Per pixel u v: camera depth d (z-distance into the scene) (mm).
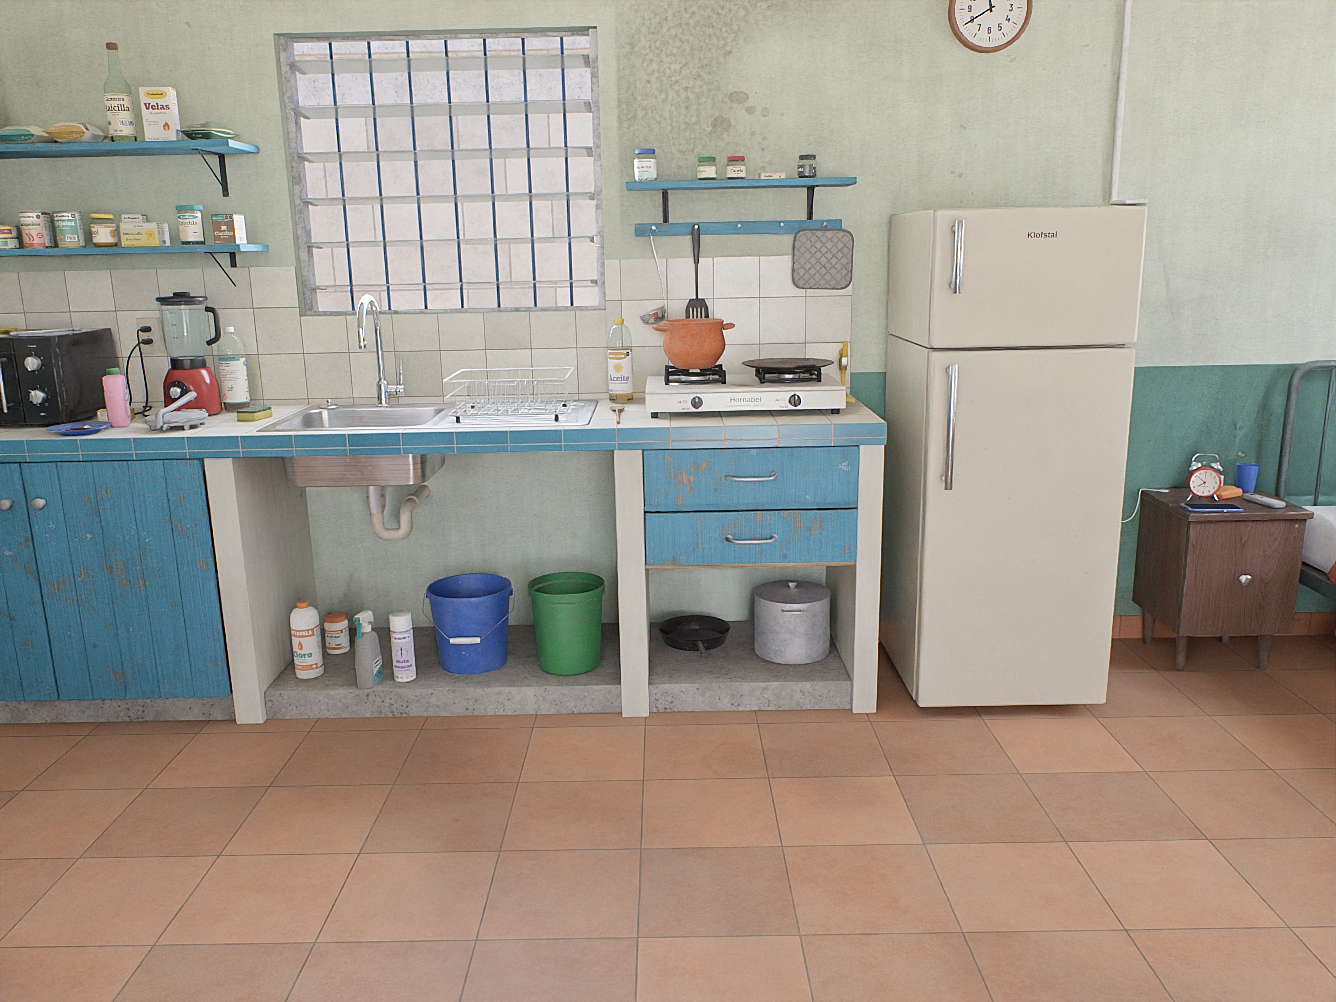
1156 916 2201
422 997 2008
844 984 2019
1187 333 3487
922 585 3037
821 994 1994
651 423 3021
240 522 3060
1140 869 2366
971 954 2096
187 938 2197
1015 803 2654
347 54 4588
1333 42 3276
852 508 3122
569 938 2171
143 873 2433
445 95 4640
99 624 3105
